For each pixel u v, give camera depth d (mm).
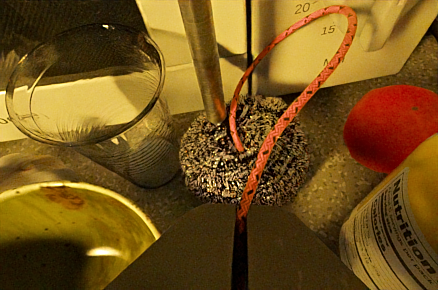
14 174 175
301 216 191
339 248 161
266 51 174
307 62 195
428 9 175
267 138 91
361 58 200
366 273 131
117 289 62
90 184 143
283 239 77
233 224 83
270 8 156
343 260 155
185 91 201
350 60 200
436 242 83
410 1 142
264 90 213
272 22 164
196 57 122
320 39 180
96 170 221
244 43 173
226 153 158
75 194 151
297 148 170
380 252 112
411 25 183
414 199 90
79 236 177
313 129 223
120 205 147
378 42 145
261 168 89
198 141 165
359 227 131
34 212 158
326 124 224
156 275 65
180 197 205
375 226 114
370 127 168
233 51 177
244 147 159
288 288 61
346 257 150
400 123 162
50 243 174
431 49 250
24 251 169
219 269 66
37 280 175
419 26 185
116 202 146
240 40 171
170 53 171
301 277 64
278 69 196
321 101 235
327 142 216
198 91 203
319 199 195
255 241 76
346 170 204
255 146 153
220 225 83
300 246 75
